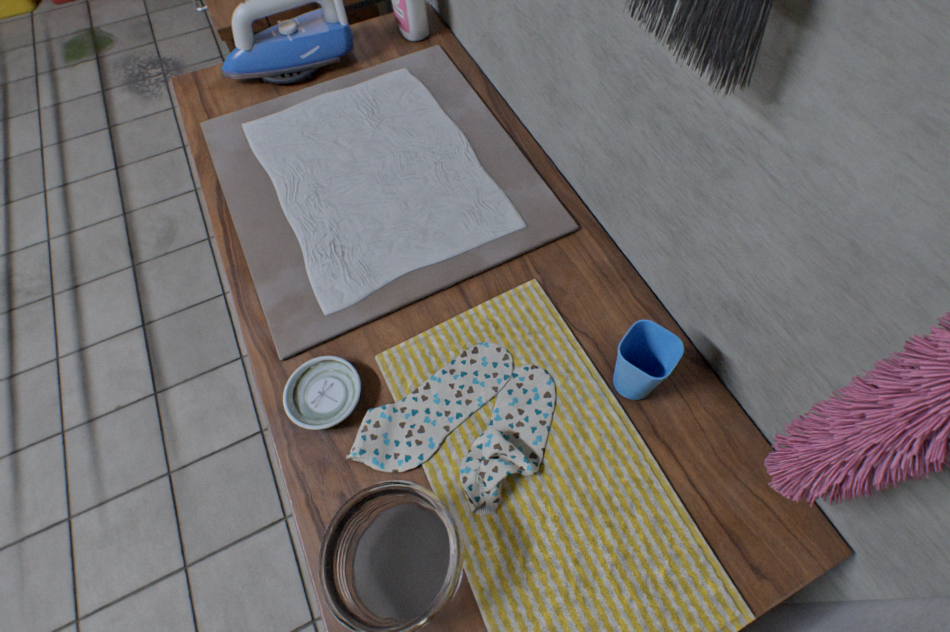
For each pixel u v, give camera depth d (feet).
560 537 1.878
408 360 2.241
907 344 1.147
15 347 5.148
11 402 4.857
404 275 2.444
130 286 5.490
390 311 2.360
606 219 2.575
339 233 2.575
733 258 1.841
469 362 2.223
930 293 1.252
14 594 4.055
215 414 4.764
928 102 1.096
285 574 4.092
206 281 5.504
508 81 2.987
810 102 1.339
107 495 4.420
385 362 2.238
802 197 1.476
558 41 2.328
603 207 2.555
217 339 5.154
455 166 2.790
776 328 1.783
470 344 2.274
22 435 4.695
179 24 7.876
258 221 2.625
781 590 1.794
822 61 1.268
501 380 2.175
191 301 5.382
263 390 2.198
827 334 1.590
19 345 5.159
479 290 2.430
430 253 2.502
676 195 1.994
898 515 1.618
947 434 1.042
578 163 2.610
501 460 1.956
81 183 6.252
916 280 1.270
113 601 4.024
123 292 5.454
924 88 1.092
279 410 2.152
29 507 4.381
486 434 2.008
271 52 3.076
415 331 2.327
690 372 2.205
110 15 8.031
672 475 1.993
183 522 4.299
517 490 1.962
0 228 5.921
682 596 1.778
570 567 1.828
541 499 1.944
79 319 5.298
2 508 4.380
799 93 1.357
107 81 7.219
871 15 1.129
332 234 2.573
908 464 1.208
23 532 4.282
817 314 1.595
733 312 1.960
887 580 1.776
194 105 3.127
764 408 2.020
